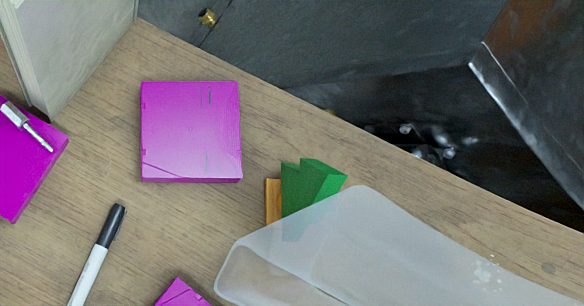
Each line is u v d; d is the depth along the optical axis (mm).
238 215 568
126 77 605
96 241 551
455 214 569
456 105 678
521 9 647
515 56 648
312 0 976
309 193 472
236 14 1188
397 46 724
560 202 726
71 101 599
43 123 571
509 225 566
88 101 599
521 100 657
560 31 678
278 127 591
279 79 886
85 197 573
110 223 551
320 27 897
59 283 551
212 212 569
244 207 570
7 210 548
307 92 834
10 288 550
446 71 642
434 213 569
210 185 576
